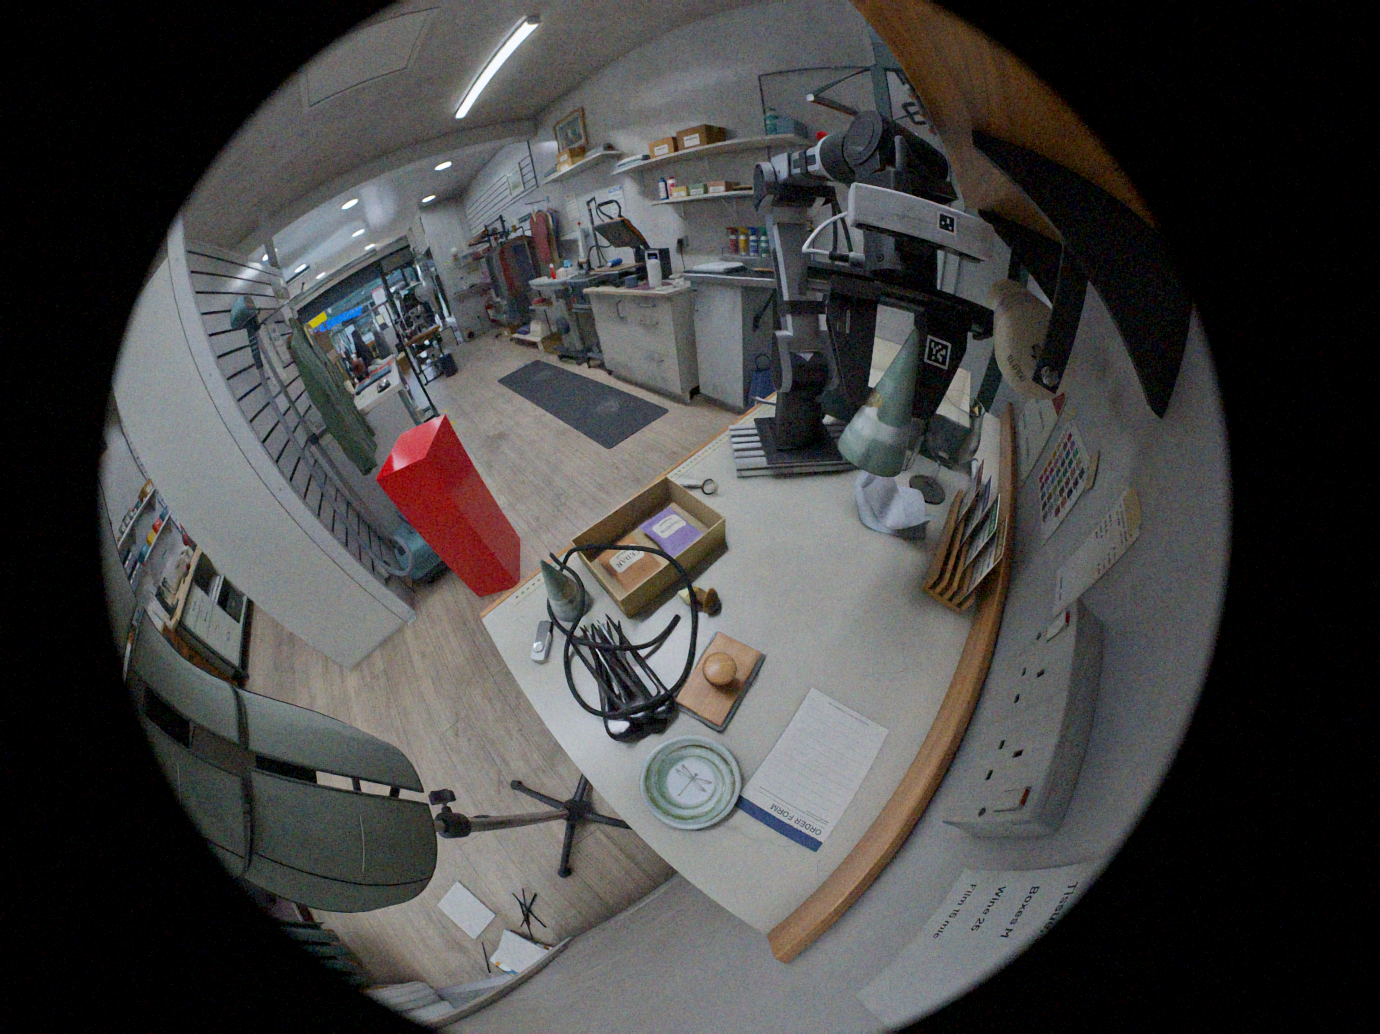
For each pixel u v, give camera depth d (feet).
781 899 0.533
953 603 1.065
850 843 0.622
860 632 1.136
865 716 0.918
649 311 6.498
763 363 6.589
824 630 1.174
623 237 6.471
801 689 1.039
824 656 1.104
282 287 3.196
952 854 0.281
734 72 2.682
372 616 4.014
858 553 1.377
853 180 0.599
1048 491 0.803
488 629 1.351
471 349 15.607
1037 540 0.793
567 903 1.856
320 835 0.234
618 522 1.582
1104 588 0.304
